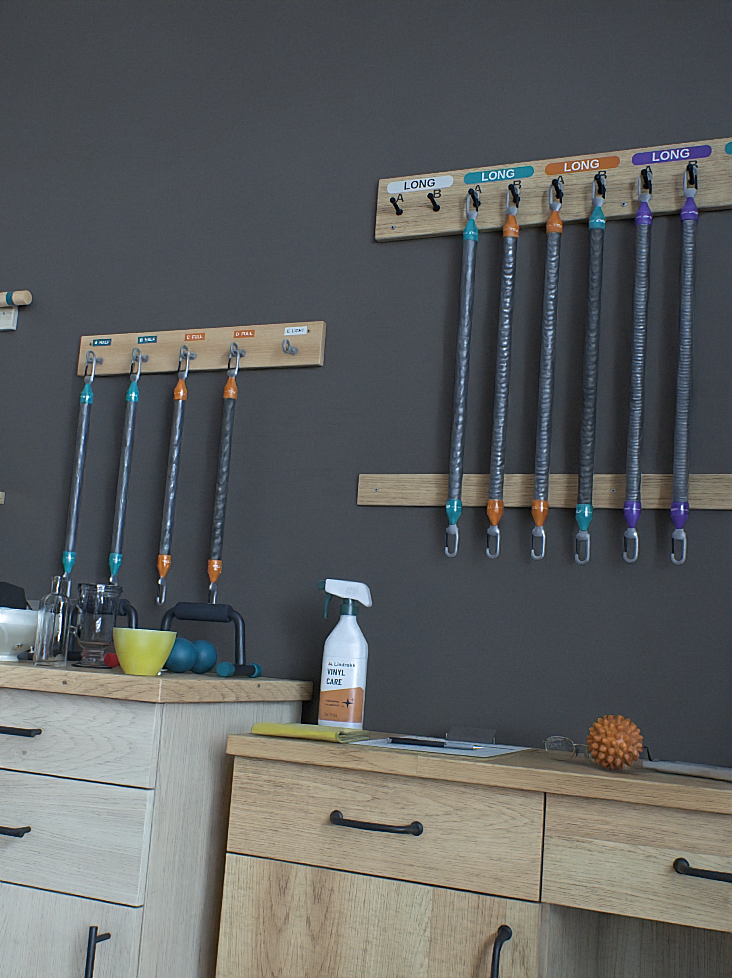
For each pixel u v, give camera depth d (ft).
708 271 6.383
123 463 7.861
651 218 6.400
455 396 6.695
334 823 5.326
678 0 6.718
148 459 7.778
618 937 5.933
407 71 7.419
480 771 5.121
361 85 7.550
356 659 6.372
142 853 5.428
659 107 6.660
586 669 6.306
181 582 7.505
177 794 5.691
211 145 7.991
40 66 8.811
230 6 8.123
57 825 5.651
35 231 8.553
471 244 6.815
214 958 6.024
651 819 4.861
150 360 7.830
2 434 8.363
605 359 6.548
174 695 5.544
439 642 6.689
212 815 5.995
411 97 7.374
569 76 6.932
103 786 5.575
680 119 6.595
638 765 5.610
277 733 5.695
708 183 6.391
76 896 5.552
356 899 5.353
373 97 7.495
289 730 5.673
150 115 8.268
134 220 8.171
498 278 6.911
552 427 6.615
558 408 6.618
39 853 5.668
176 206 8.032
